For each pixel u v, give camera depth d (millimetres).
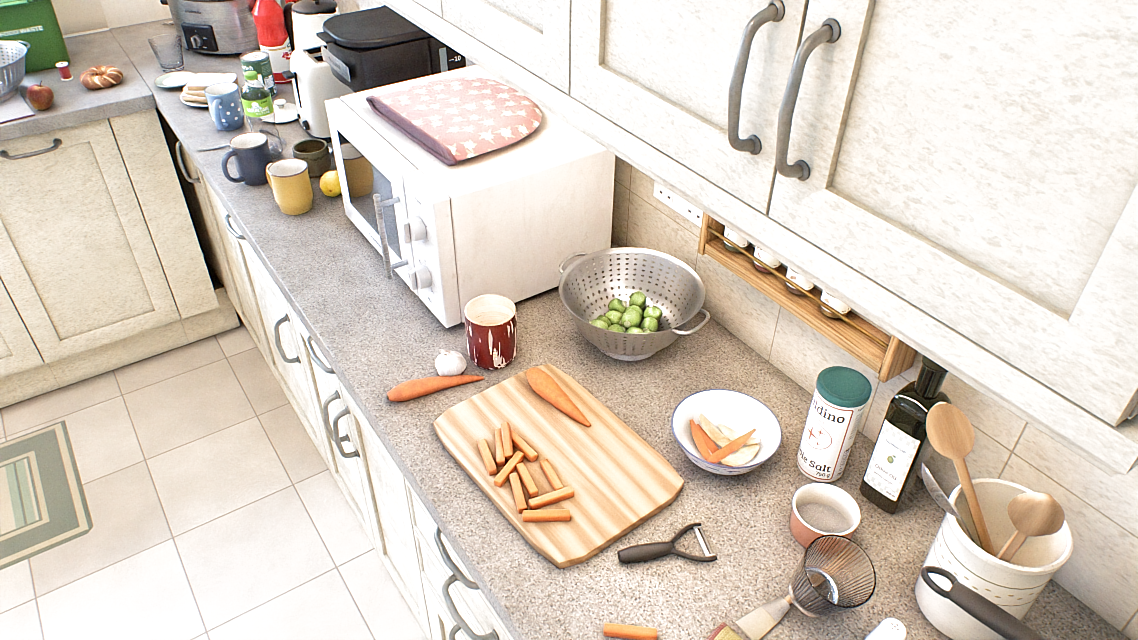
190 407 2574
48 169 2230
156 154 2361
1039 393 627
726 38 785
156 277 2556
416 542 1531
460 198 1291
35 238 2304
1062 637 992
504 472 1153
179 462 2396
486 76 1654
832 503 1127
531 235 1419
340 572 2108
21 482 2325
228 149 1981
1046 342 608
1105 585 994
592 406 1275
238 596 2051
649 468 1177
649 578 1053
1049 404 623
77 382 2660
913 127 648
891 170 679
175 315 2660
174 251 2544
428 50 1708
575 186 1417
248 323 2584
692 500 1152
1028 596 911
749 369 1369
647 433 1253
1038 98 559
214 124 2089
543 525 1097
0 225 2229
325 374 1770
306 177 1715
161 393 2622
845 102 685
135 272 2518
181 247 2550
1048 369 614
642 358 1387
